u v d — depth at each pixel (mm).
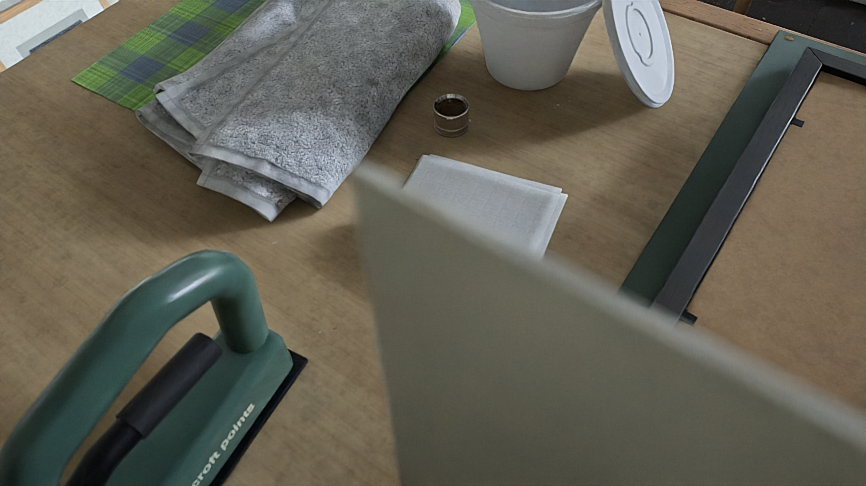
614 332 64
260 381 312
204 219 414
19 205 427
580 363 72
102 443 250
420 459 141
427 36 476
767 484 66
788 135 411
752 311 335
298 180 403
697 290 344
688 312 336
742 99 458
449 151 443
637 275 372
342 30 480
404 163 438
